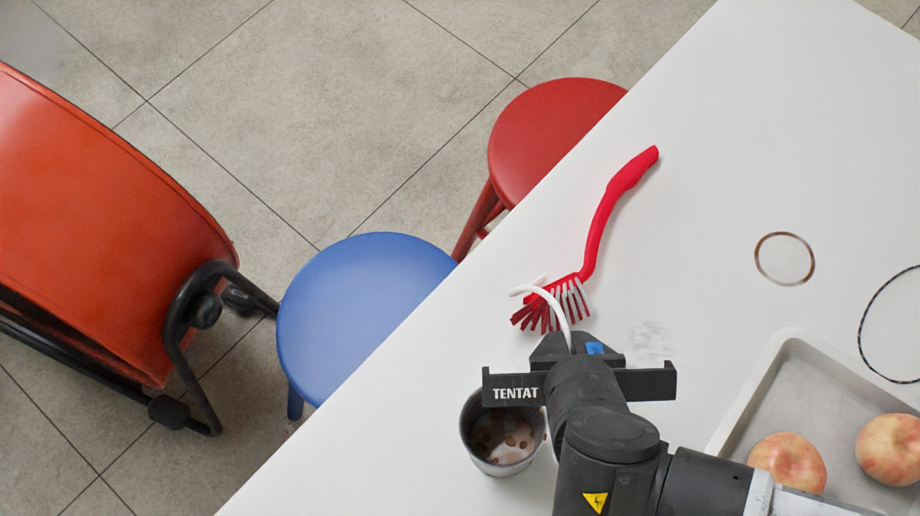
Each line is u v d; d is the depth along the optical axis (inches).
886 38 39.34
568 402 21.74
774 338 31.81
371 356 32.80
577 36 75.75
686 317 33.43
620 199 35.68
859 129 37.17
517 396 24.79
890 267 34.33
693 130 37.14
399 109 72.45
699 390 32.18
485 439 31.22
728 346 32.92
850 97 37.90
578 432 19.13
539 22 76.43
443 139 71.15
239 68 74.39
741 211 35.43
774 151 36.68
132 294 42.57
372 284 46.55
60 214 39.29
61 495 58.74
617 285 34.02
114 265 41.38
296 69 74.30
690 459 18.74
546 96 51.71
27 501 58.55
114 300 41.70
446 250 66.79
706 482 18.20
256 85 73.60
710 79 38.31
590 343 26.99
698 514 17.98
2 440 60.39
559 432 21.21
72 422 60.97
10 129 38.52
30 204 38.50
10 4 77.79
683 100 37.82
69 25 76.64
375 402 32.02
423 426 31.62
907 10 77.14
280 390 62.01
